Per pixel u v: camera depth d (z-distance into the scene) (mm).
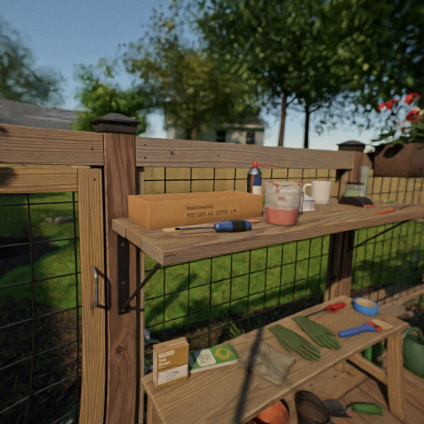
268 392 908
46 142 738
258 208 941
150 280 3573
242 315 2865
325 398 1425
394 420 1390
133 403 981
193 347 2346
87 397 896
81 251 822
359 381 1548
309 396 1288
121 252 877
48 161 746
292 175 11301
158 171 12824
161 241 628
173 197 915
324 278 3836
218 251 641
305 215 992
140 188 904
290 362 1031
